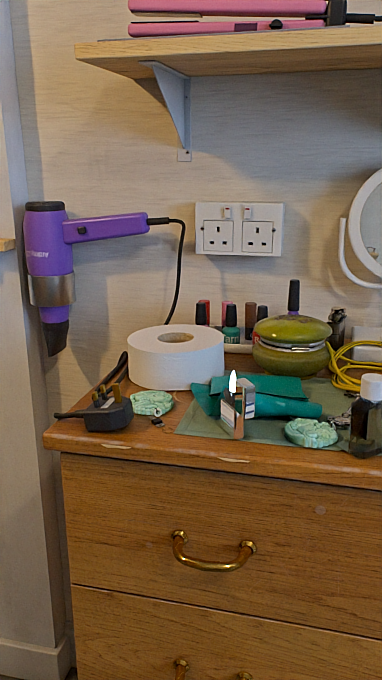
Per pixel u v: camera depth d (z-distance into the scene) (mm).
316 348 801
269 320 821
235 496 647
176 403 746
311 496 624
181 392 780
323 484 617
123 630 745
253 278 1030
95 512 700
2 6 972
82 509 704
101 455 658
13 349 1125
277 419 696
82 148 1034
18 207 1056
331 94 913
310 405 680
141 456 645
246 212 955
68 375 1182
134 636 744
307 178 958
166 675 750
